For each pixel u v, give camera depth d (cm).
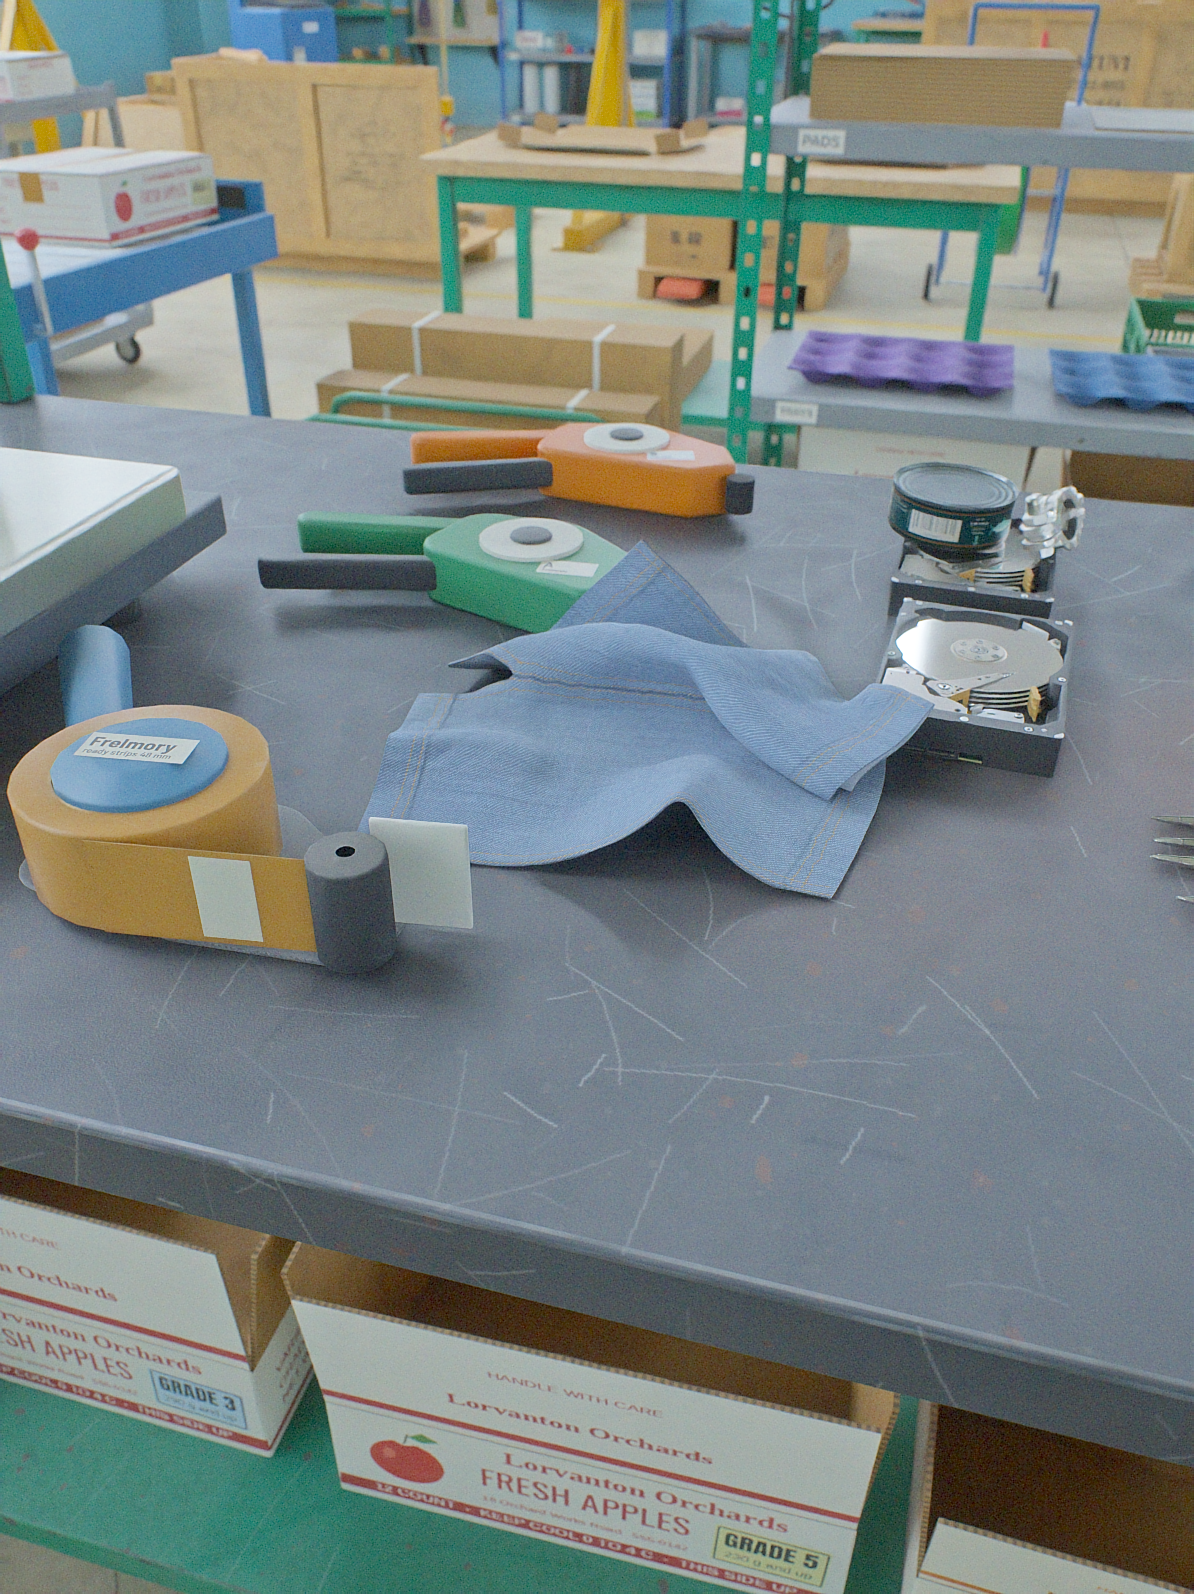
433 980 53.6
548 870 60.2
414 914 55.8
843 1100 48.2
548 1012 52.0
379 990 53.1
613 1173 45.2
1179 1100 48.3
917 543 87.9
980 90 196.0
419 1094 48.2
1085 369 227.9
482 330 263.8
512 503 100.7
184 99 554.8
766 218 318.9
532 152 339.0
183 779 55.2
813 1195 44.4
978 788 66.5
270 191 567.0
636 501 98.9
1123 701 74.5
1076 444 211.2
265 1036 50.7
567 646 71.4
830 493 103.2
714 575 89.2
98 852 52.6
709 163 323.8
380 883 51.4
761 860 59.5
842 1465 83.7
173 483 79.5
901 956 55.2
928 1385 41.5
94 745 56.7
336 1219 45.5
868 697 68.6
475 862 60.4
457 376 269.7
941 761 68.7
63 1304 101.1
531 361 263.7
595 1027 51.3
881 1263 42.1
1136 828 63.5
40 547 68.9
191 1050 50.1
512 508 99.8
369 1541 100.0
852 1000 52.8
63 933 56.0
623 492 99.0
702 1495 91.6
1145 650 80.1
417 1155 45.8
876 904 58.2
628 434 100.7
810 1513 89.4
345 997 52.7
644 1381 82.8
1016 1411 41.0
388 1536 100.3
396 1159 45.6
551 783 65.9
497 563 80.6
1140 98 697.5
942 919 57.4
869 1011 52.3
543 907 57.8
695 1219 43.6
